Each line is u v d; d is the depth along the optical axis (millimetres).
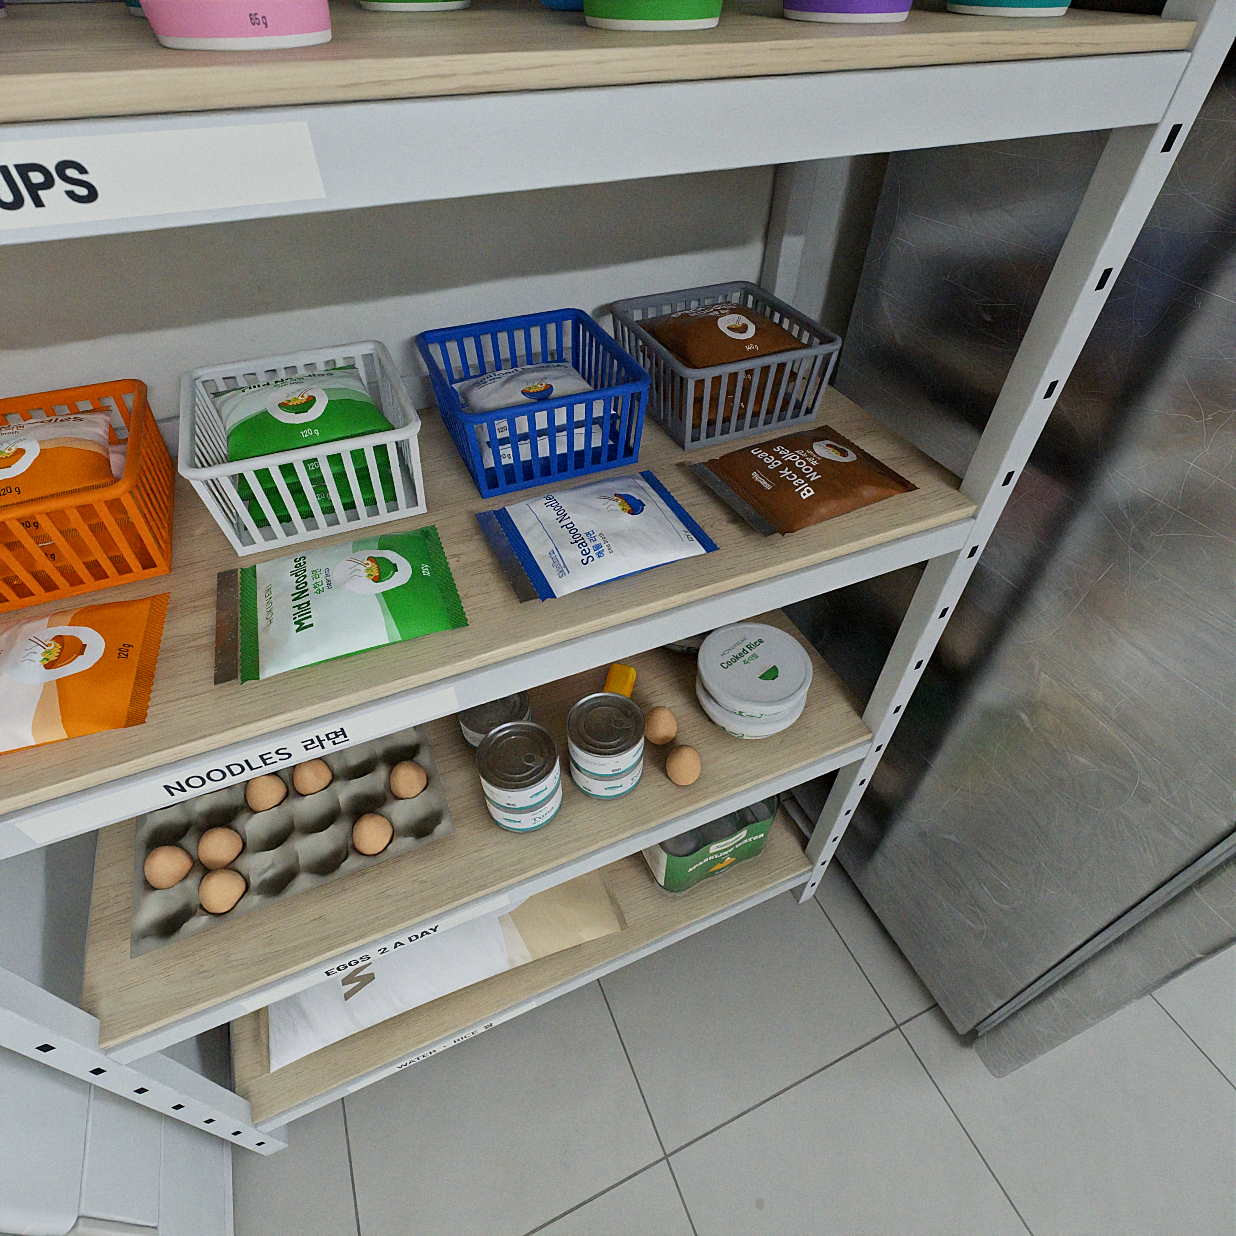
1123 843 666
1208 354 489
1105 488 584
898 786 978
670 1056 1024
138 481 508
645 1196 910
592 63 273
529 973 976
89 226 241
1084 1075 1009
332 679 455
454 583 508
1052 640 675
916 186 673
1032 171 567
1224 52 384
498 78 264
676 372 604
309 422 533
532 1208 901
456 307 680
